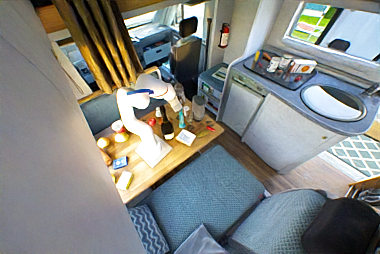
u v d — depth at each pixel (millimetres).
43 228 57
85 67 2088
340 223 449
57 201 72
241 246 729
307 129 1108
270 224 704
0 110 77
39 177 72
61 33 959
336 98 1190
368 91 1067
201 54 2271
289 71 1322
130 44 1179
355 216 451
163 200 1073
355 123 962
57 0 760
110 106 1403
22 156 71
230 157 1244
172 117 1192
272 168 1715
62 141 115
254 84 1362
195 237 844
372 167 1644
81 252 66
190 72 2155
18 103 95
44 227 58
